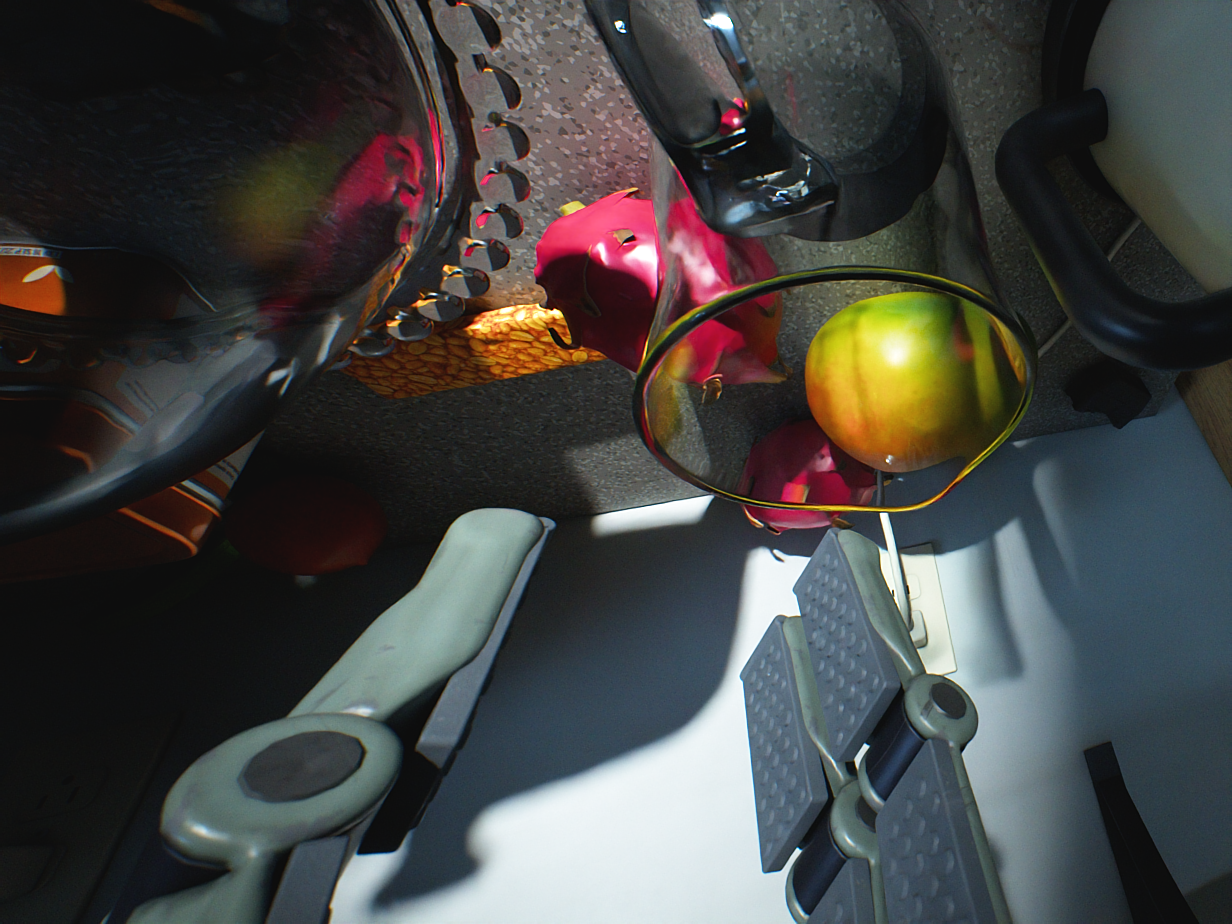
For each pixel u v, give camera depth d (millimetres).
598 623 440
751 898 360
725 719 416
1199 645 506
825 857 98
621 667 425
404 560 445
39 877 314
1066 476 591
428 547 453
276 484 338
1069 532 552
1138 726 458
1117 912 385
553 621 436
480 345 313
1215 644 509
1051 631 492
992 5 269
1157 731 458
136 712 367
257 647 397
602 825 370
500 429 382
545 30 228
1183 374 673
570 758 388
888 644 107
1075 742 443
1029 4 273
